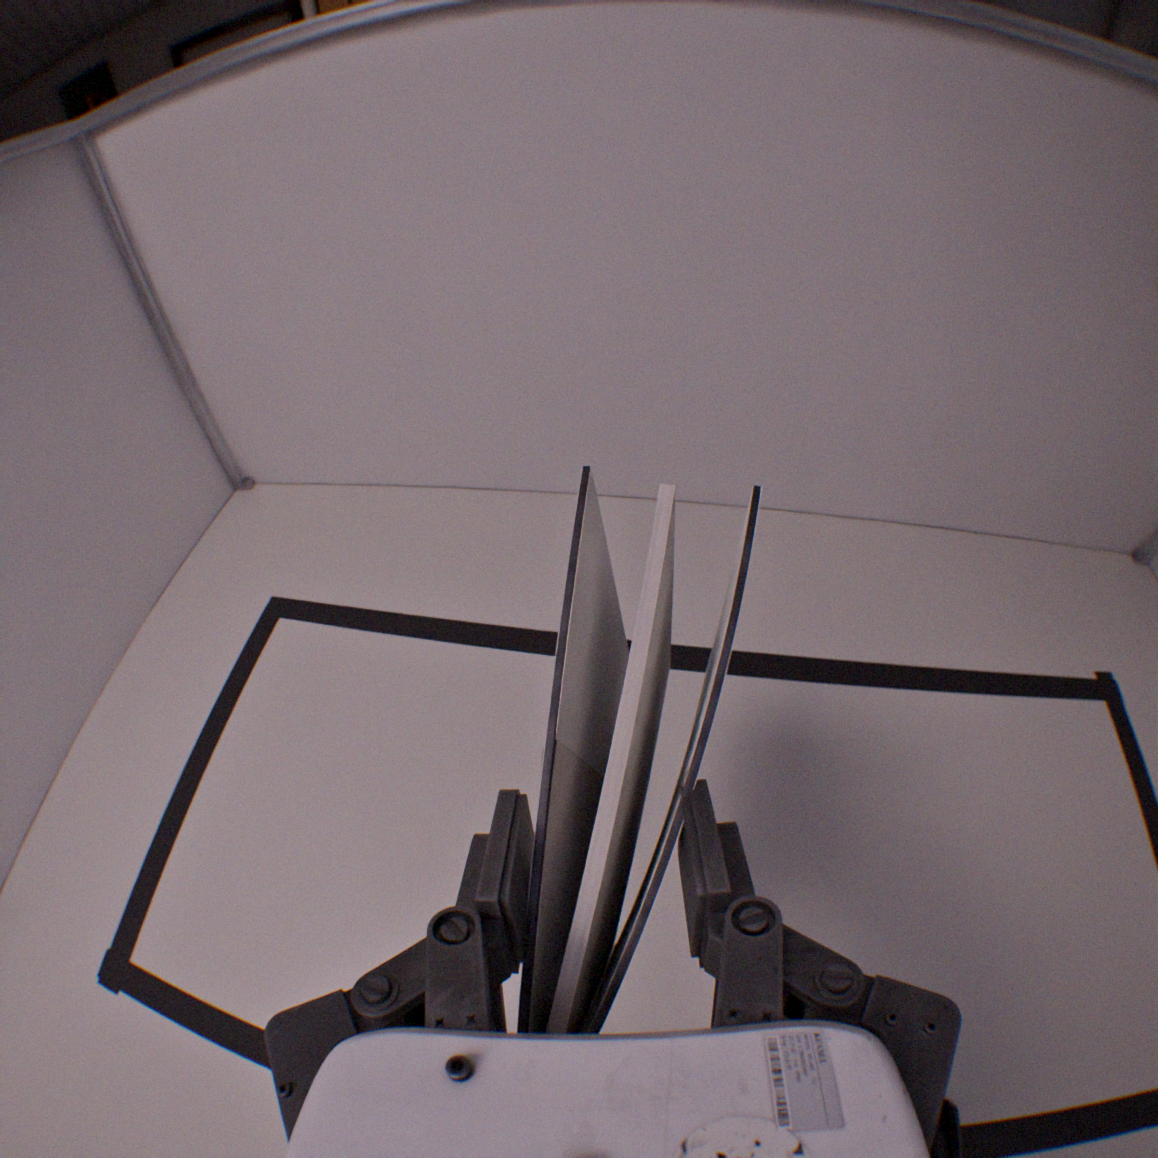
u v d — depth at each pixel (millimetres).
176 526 816
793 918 459
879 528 788
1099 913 393
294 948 459
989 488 704
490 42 407
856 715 595
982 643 638
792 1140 52
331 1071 68
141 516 736
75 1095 325
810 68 379
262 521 889
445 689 657
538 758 594
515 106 459
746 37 370
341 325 694
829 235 508
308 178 533
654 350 665
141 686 675
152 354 703
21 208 421
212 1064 372
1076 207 392
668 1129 57
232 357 750
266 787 578
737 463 774
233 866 514
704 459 780
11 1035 350
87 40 1617
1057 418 588
